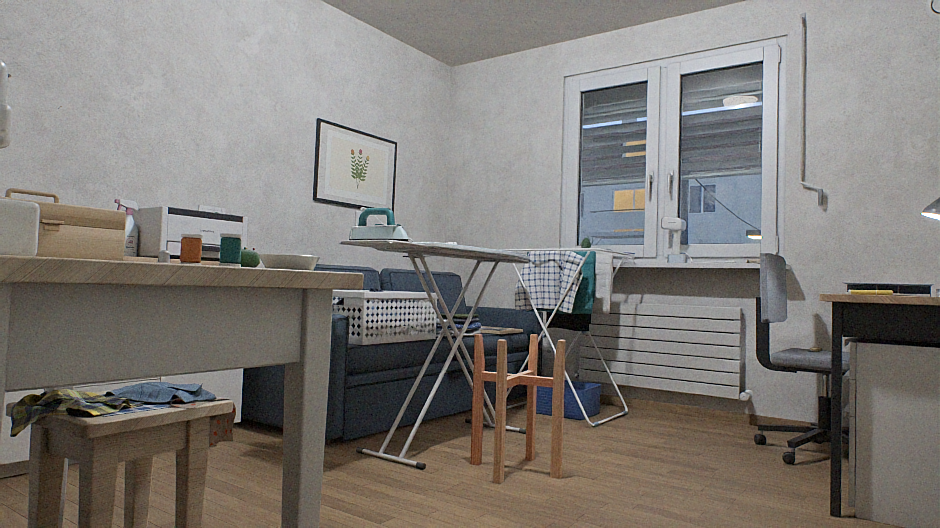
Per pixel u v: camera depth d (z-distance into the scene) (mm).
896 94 3145
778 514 2049
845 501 2202
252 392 2994
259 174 3414
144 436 1258
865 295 1998
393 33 4225
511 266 4422
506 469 2455
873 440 2027
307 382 917
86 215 1323
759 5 3547
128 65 2839
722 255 3594
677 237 3636
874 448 2025
